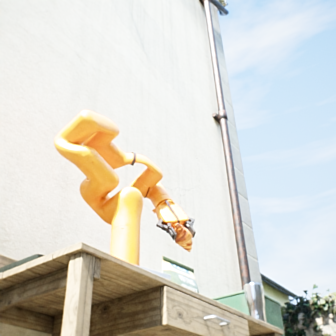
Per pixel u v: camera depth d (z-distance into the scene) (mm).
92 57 2376
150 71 2930
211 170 3152
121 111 2413
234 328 1463
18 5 2007
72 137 1406
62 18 2275
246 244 3158
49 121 1878
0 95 1696
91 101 2205
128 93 2559
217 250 2743
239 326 1498
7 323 1318
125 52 2729
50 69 2024
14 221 1521
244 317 1557
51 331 1431
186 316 1254
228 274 2743
